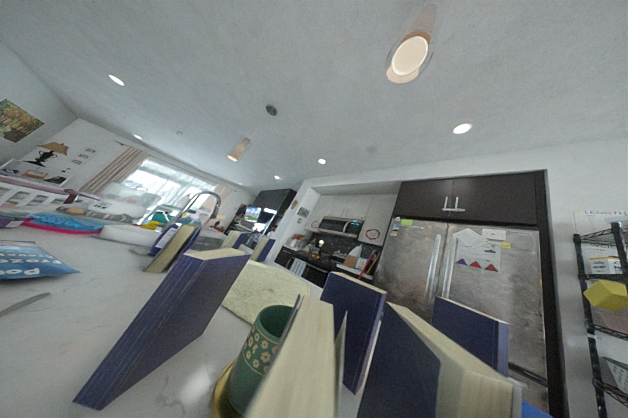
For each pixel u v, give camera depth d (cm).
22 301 19.7
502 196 118.6
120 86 180.2
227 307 31.5
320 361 7.0
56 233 45.8
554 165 108.2
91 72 170.1
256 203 476.2
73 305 22.2
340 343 9.6
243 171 365.3
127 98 200.2
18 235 38.3
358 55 92.4
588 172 97.4
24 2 114.8
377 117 129.7
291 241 244.4
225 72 126.7
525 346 77.0
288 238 262.6
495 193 122.1
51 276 26.9
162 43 117.2
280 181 364.3
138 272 36.3
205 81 140.9
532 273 87.6
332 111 135.9
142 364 14.8
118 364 13.6
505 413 8.8
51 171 297.0
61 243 40.3
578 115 92.3
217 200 107.5
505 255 97.0
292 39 93.4
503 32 70.1
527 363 74.4
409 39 34.9
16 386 12.8
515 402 9.1
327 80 111.3
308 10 79.8
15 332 16.7
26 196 156.7
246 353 16.4
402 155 166.6
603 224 84.2
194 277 16.5
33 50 160.9
